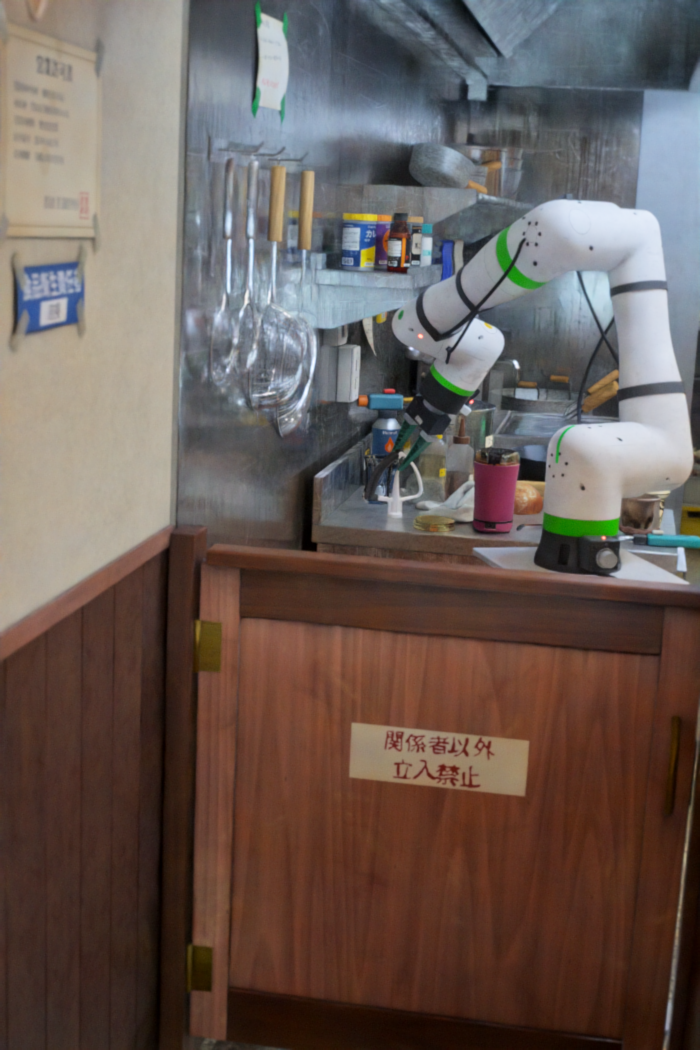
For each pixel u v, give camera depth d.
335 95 3.130
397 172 4.017
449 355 3.036
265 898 2.310
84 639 1.883
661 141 5.440
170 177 2.072
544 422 4.933
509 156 4.867
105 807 2.018
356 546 3.148
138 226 1.956
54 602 1.752
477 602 2.150
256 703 2.251
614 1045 2.243
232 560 2.185
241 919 2.324
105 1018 2.090
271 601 2.206
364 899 2.280
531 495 3.354
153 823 2.249
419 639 2.186
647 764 2.160
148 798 2.213
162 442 2.139
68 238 1.717
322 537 3.153
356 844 2.265
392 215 3.528
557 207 2.646
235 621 2.222
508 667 2.170
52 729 1.796
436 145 3.652
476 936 2.259
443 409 3.124
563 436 2.638
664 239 5.504
